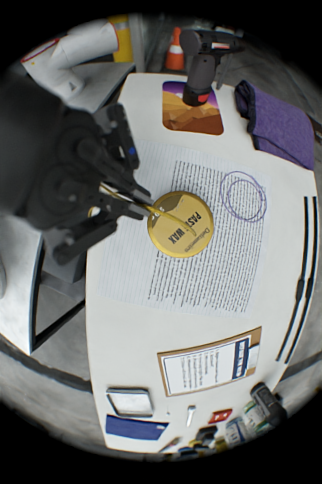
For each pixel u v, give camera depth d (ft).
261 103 0.752
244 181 0.991
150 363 0.947
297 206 0.986
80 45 0.545
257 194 0.988
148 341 0.954
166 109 1.009
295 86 3.707
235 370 0.924
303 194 0.990
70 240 0.327
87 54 0.672
